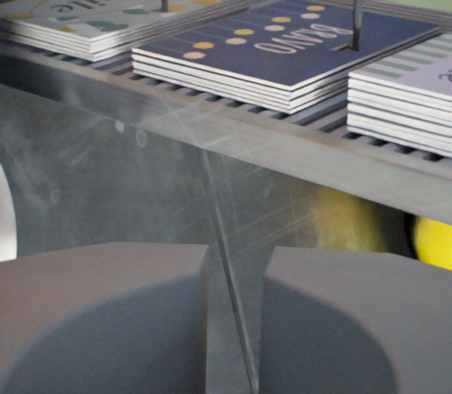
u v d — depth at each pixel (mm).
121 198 431
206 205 468
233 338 484
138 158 437
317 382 83
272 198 502
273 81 270
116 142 428
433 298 83
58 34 323
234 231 483
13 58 320
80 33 319
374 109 249
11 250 278
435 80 246
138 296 83
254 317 494
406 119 244
